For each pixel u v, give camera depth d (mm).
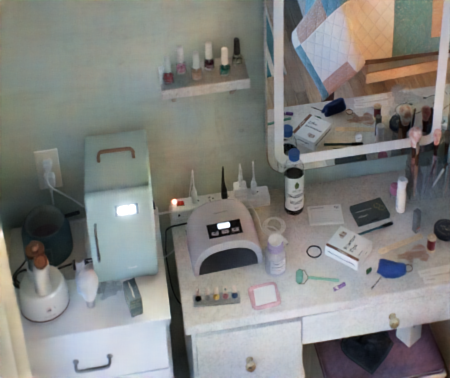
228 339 2629
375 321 2687
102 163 2642
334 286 2670
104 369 2611
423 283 2666
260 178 2977
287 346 2679
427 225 2832
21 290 2594
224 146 2894
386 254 2752
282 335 2655
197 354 2638
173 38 2682
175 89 2620
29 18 2581
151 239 2637
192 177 2850
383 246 2776
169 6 2630
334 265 2728
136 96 2757
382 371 2860
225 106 2823
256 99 2828
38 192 2868
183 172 2918
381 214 2851
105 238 2614
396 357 2893
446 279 2671
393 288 2656
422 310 2695
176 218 2882
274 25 2638
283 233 2831
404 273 2668
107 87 2726
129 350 2644
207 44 2649
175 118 2816
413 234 2807
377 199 2900
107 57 2678
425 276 2684
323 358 2909
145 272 2694
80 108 2746
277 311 2612
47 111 2734
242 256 2759
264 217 2884
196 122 2835
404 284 2666
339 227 2796
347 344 2933
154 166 2889
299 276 2670
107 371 2670
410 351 2908
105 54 2672
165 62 2613
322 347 2934
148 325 2609
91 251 2637
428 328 2972
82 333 2585
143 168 2619
